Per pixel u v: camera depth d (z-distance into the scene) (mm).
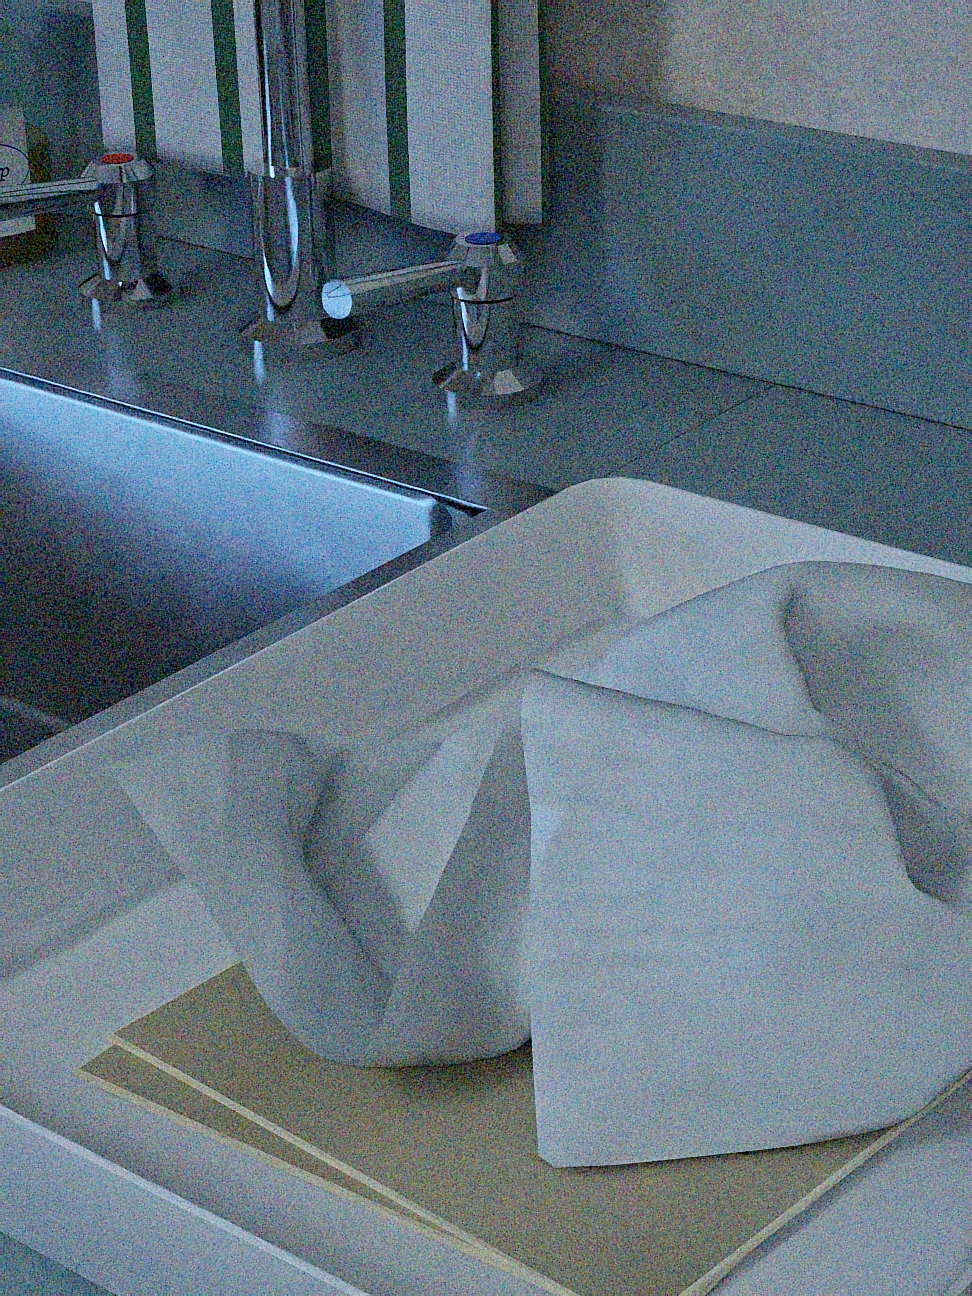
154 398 1088
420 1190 623
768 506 981
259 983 646
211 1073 666
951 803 672
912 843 650
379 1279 602
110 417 1092
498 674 863
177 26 1155
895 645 673
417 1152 636
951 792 673
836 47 1053
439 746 753
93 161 1178
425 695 843
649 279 1108
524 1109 650
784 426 1049
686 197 1082
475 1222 612
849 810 616
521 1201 618
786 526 859
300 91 1097
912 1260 602
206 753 683
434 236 1173
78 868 742
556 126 1110
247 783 682
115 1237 585
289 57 1089
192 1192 632
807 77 1066
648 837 634
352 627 814
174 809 664
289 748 716
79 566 1139
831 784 618
